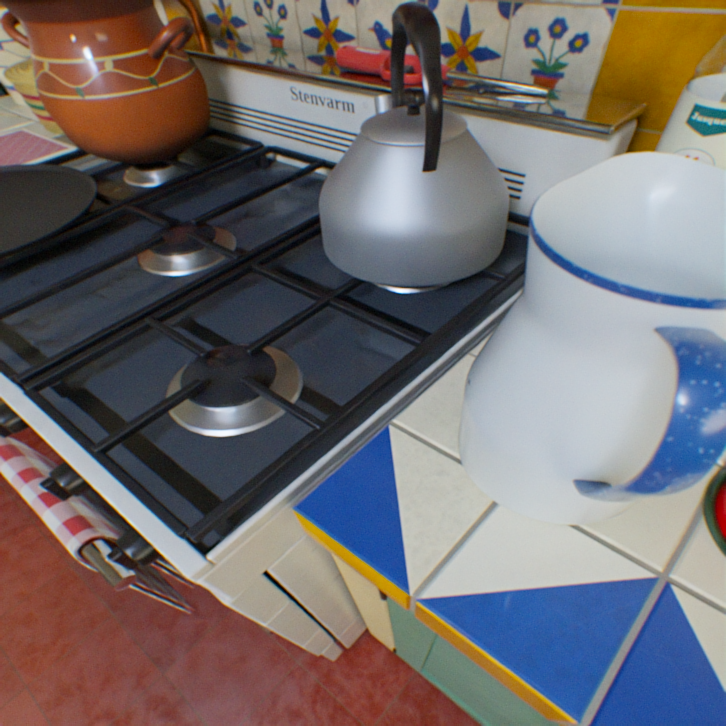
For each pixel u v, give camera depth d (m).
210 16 0.756
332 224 0.457
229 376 0.424
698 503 0.321
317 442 0.368
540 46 0.503
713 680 0.254
